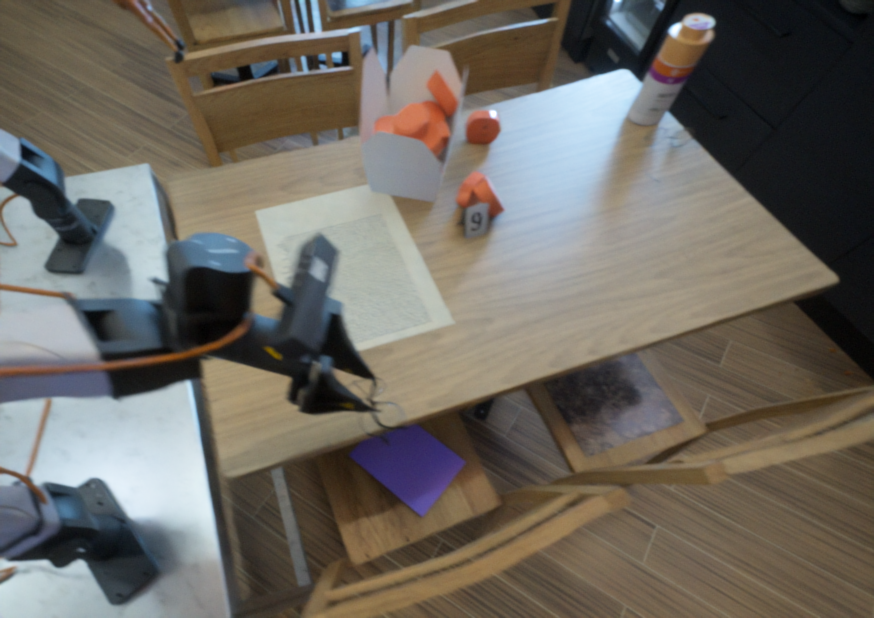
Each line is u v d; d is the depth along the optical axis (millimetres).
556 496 623
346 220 793
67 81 2194
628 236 774
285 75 934
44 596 539
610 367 988
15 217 806
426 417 639
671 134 885
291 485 1341
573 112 921
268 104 969
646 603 1198
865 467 1361
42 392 292
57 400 651
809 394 1466
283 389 646
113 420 637
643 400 952
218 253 315
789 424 697
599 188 826
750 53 1506
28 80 2189
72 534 451
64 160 1965
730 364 1516
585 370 985
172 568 551
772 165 1527
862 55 1258
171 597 537
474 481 879
